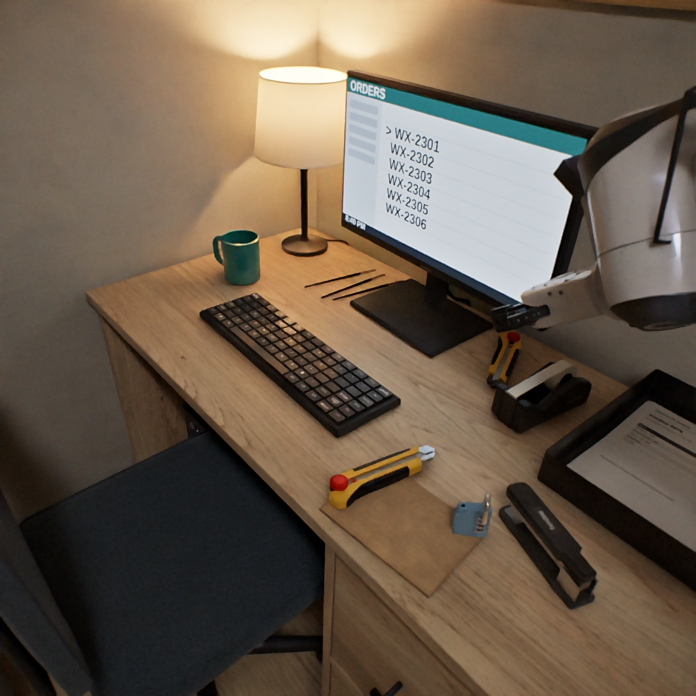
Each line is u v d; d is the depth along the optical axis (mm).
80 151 1089
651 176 443
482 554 704
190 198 1287
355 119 1119
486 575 681
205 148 1256
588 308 616
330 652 903
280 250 1400
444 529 728
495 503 771
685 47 792
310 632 1373
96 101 1068
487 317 1172
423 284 1280
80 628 884
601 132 473
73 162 1089
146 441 1462
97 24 1013
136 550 1003
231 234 1249
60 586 939
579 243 1013
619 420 918
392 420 902
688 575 669
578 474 746
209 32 1149
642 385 939
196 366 1000
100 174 1132
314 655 1328
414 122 1002
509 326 737
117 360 1297
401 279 1297
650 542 695
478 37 1018
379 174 1118
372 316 1142
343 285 1263
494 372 986
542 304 661
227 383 964
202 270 1298
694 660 606
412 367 1020
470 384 985
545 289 653
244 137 1308
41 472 1349
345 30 1247
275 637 1243
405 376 998
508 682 581
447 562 689
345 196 1225
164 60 1116
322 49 1320
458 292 1271
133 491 1099
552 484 787
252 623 903
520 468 826
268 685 1270
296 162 1194
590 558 705
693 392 914
